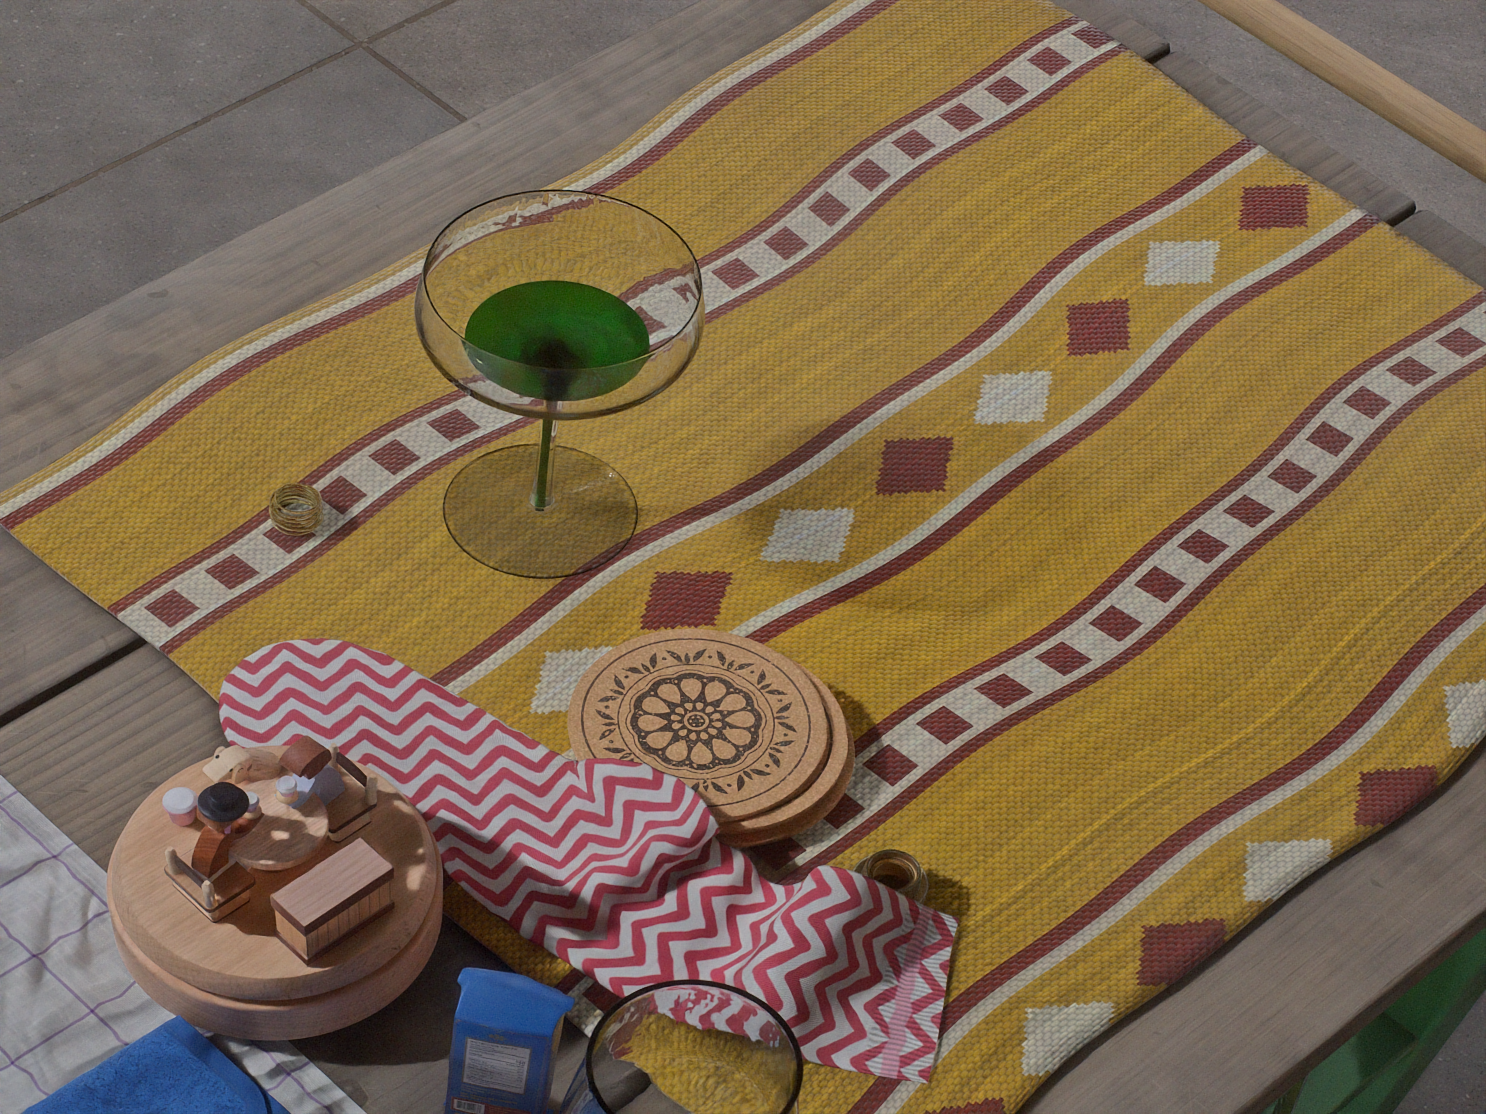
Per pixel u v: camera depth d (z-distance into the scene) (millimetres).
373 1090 1134
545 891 1184
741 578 1298
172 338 1358
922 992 1175
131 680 1241
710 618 1283
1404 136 2544
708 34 1515
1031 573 1314
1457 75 2598
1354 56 1618
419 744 1226
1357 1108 1869
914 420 1363
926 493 1337
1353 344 1417
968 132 1483
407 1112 1130
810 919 1153
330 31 2508
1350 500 1356
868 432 1356
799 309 1400
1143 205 1462
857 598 1297
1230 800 1247
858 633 1285
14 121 2411
